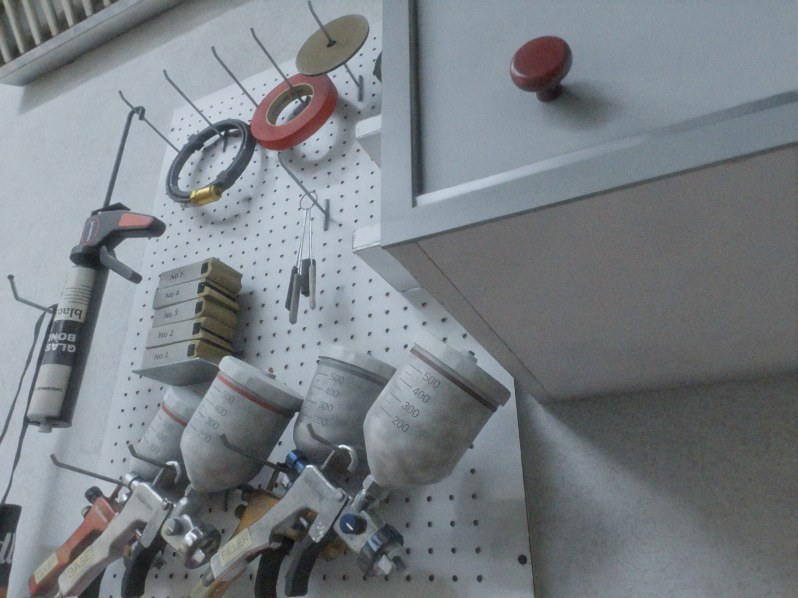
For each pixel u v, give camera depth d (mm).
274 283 810
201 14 1267
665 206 263
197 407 665
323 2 1070
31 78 1515
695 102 257
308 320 755
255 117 906
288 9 1115
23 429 870
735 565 474
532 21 321
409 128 318
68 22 1350
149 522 599
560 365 477
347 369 576
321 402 573
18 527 883
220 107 1047
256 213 886
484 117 309
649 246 296
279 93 911
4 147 1463
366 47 924
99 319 998
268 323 785
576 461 560
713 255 306
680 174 240
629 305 365
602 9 302
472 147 305
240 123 954
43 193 1271
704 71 261
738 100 248
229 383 582
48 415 718
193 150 1002
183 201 913
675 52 272
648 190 252
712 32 267
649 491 522
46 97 1467
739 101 248
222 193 944
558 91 291
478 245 295
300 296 778
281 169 901
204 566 679
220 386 588
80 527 707
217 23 1219
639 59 279
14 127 1484
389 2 371
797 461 482
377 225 608
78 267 805
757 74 249
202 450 568
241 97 1029
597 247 297
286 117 947
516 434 575
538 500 562
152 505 609
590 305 365
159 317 778
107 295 1015
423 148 320
